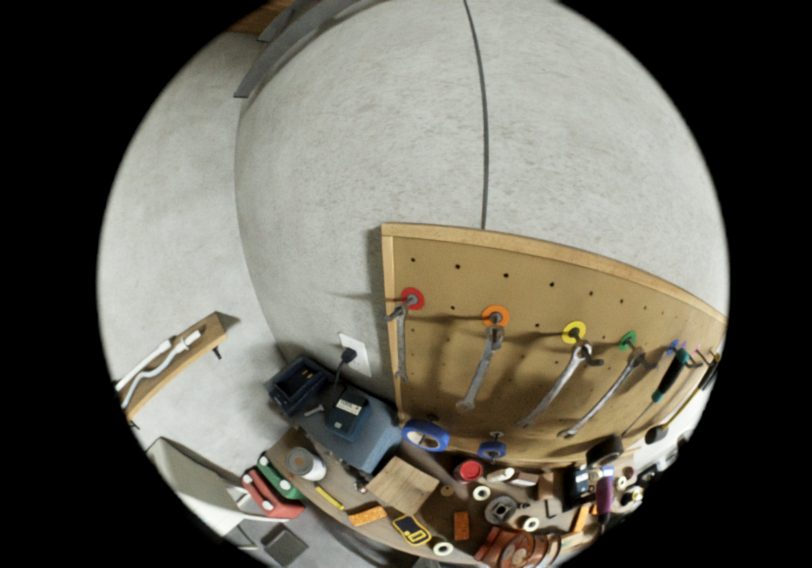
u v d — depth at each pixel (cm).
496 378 22.6
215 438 29.5
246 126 28.5
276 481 41.0
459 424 31.9
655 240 7.5
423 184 19.1
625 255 11.0
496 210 17.0
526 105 10.2
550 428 22.1
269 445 62.5
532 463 32.0
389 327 26.9
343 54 12.2
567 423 19.9
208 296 42.4
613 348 12.9
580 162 10.5
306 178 25.8
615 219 10.6
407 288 22.8
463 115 13.7
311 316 42.7
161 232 17.3
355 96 16.3
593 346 14.5
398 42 9.7
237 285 55.8
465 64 9.9
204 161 25.7
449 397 28.7
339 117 18.7
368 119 17.6
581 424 14.2
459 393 27.2
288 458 30.2
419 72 12.2
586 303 13.7
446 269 19.7
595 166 9.7
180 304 29.2
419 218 21.0
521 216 16.1
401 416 40.4
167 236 20.5
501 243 15.9
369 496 29.8
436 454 46.1
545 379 19.2
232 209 46.4
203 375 36.0
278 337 70.9
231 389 49.3
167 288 23.1
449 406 30.0
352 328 35.9
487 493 28.0
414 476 30.0
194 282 35.6
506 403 23.9
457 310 21.1
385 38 9.4
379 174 20.6
